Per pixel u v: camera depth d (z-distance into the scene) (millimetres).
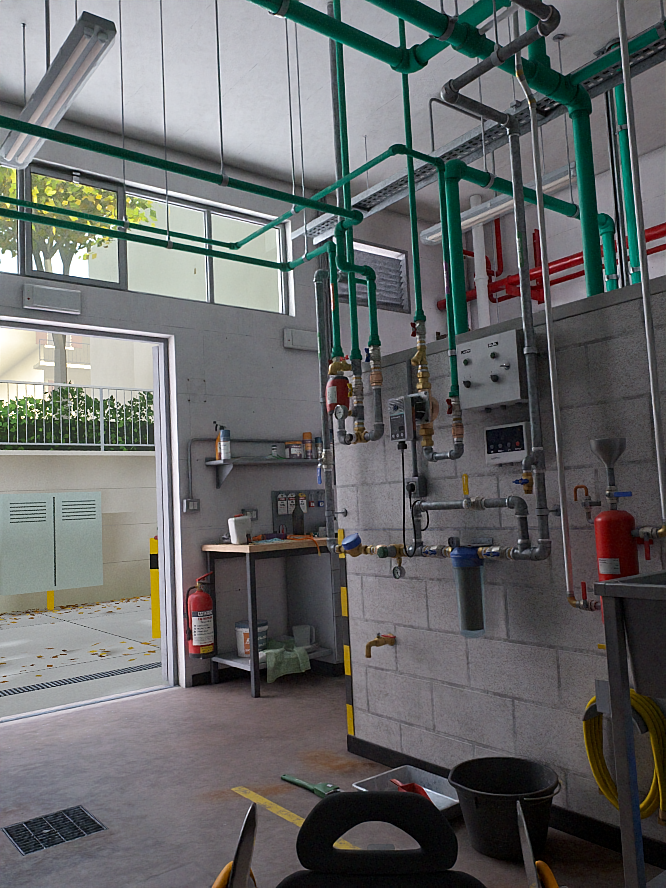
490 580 2677
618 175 4038
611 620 1710
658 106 4743
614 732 1700
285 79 4240
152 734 3706
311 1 3597
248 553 4399
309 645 4712
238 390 5123
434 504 2768
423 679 2941
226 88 4301
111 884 2214
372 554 3065
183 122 4651
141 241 3133
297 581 5075
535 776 2452
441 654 2865
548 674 2474
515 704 2580
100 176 4689
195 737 3621
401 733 3037
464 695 2768
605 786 2213
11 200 2921
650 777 2185
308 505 5379
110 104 4408
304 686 4543
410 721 2996
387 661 3112
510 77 4332
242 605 4972
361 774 3014
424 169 4332
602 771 2247
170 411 4887
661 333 2178
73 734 3773
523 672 2555
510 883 2106
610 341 2309
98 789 3000
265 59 4042
